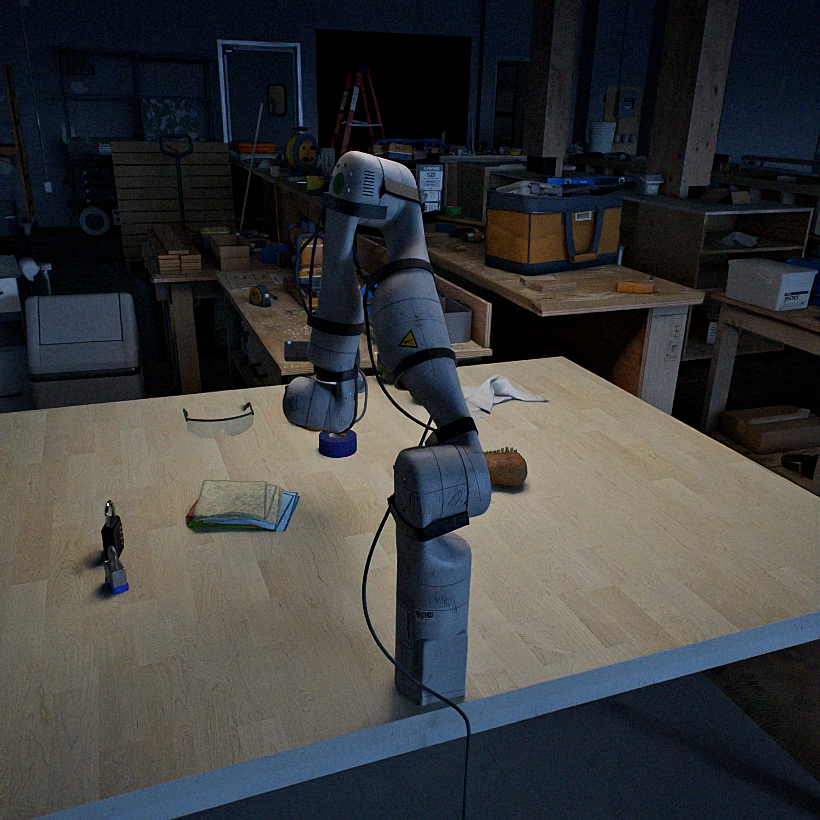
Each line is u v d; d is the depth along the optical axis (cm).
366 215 102.5
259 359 261.5
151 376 451.2
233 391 201.1
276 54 970.4
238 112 976.2
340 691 100.0
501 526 139.8
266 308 282.6
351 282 106.9
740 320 312.0
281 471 158.5
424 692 97.2
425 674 96.1
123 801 85.2
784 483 158.5
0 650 106.2
